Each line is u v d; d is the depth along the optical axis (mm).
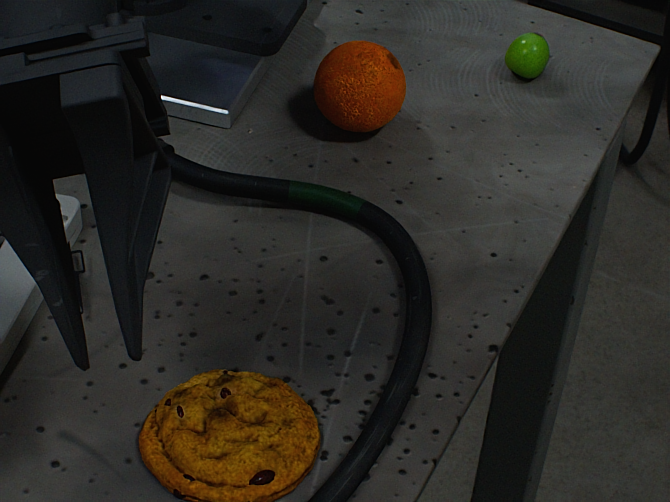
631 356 1847
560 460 1710
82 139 443
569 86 826
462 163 767
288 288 689
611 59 850
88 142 445
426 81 823
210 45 817
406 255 693
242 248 709
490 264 708
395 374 634
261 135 778
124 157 453
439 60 840
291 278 694
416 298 670
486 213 737
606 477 1692
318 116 793
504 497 1154
